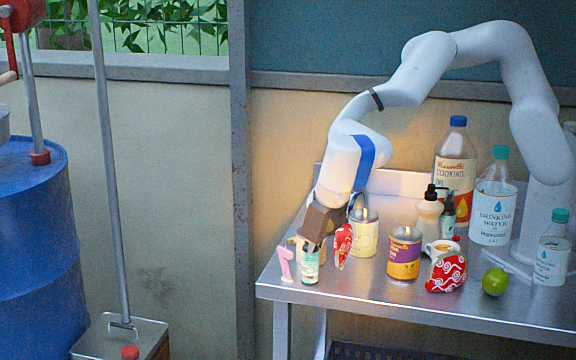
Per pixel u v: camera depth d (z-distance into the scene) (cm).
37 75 241.9
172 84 225.2
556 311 150.0
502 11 180.6
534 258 165.6
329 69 204.2
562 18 175.9
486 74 188.5
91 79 235.7
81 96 240.0
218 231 241.6
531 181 161.8
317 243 154.6
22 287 204.8
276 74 209.7
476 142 196.9
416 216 194.9
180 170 237.3
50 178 202.6
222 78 216.7
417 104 151.1
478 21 183.8
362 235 172.5
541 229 162.1
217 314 256.5
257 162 225.3
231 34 202.2
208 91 221.5
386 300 157.9
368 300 158.5
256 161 225.3
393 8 190.6
